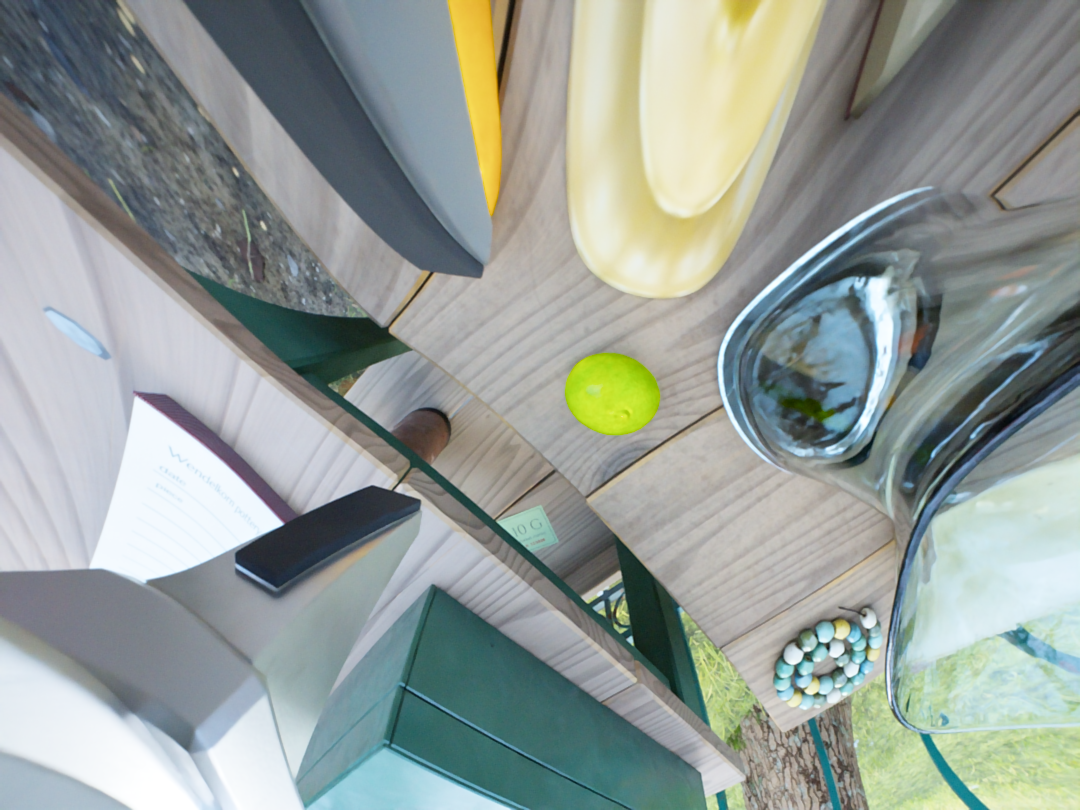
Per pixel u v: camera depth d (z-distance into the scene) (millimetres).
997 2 122
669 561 268
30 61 614
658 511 244
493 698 196
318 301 697
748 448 212
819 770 1458
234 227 649
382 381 451
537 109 119
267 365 126
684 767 308
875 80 115
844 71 121
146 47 586
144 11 121
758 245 136
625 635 1136
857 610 291
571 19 114
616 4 102
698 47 86
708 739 308
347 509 59
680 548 262
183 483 143
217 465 139
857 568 263
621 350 177
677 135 92
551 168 124
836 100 123
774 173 127
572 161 120
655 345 173
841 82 122
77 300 116
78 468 149
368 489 67
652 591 477
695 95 89
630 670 255
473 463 554
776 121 117
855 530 241
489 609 219
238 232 652
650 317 160
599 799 215
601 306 157
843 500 226
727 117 91
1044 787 2741
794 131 124
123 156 635
